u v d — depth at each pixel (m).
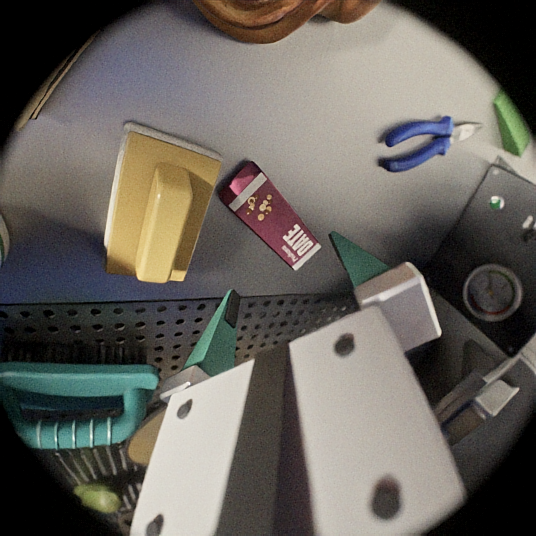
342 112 0.207
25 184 0.146
